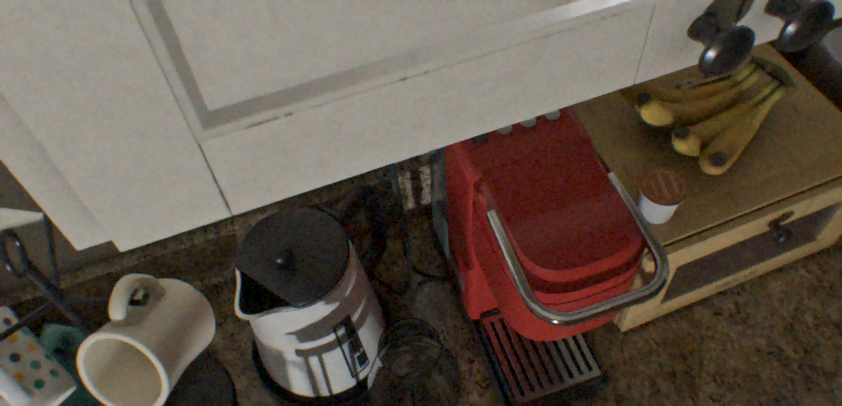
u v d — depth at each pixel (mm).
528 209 601
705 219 744
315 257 686
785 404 795
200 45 281
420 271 906
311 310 676
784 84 792
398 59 324
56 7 240
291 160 341
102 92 272
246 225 862
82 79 265
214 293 925
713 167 697
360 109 331
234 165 329
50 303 592
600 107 849
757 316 862
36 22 241
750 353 834
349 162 357
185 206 338
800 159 785
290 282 672
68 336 723
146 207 329
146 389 604
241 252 699
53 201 332
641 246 580
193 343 608
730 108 802
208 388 831
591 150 640
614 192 607
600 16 344
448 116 358
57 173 320
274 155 334
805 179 768
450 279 900
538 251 575
